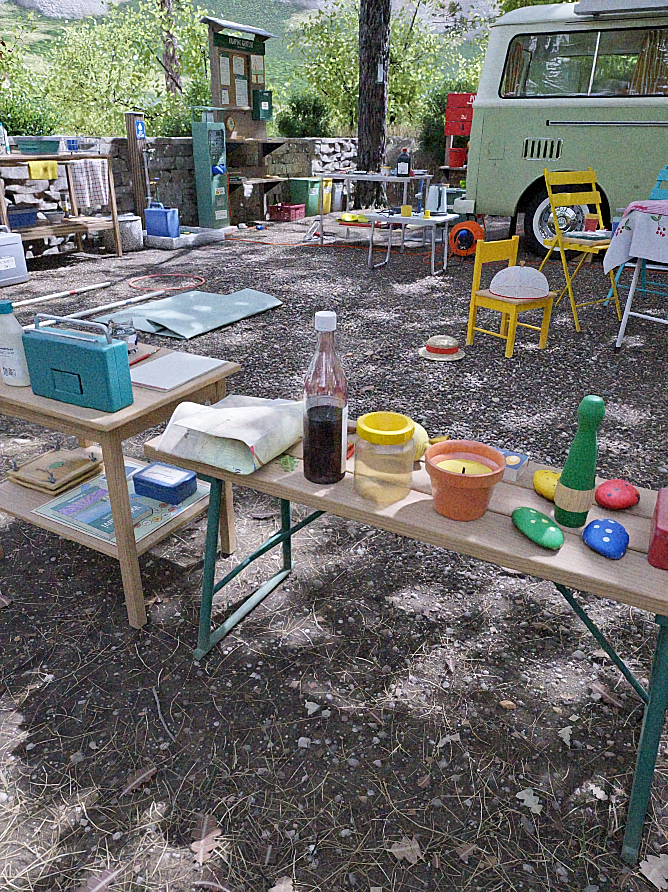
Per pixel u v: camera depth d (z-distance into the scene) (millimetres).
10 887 923
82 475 1610
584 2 4835
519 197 5557
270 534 1734
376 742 1149
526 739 1162
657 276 5085
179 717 1193
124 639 1374
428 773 1097
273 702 1228
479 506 952
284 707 1218
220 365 1434
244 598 1502
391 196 10132
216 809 1029
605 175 5180
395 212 5058
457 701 1238
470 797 1059
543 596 1526
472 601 1507
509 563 901
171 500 1500
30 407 1236
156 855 961
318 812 1032
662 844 991
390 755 1128
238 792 1056
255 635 1390
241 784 1074
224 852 972
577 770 1105
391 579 1577
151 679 1274
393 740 1157
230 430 1092
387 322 3726
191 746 1138
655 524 858
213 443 1116
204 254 5713
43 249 5606
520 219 8471
